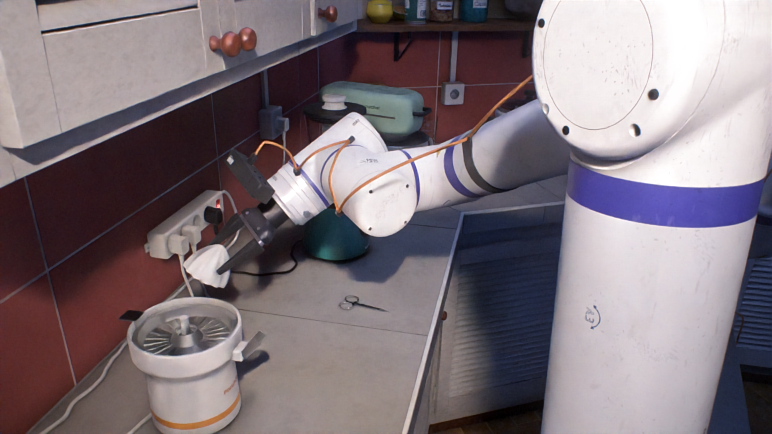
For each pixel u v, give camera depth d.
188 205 1.365
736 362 1.424
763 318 2.457
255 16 0.871
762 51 0.341
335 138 0.976
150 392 0.938
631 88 0.349
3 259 0.873
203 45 0.738
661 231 0.386
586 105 0.383
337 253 1.493
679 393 0.428
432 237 1.660
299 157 0.981
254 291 1.377
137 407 1.022
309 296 1.364
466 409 2.256
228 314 0.987
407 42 2.240
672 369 0.420
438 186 0.916
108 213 1.101
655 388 0.427
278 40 0.964
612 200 0.398
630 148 0.362
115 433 0.966
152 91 0.643
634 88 0.347
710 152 0.364
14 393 0.921
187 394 0.912
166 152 1.268
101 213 1.081
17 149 0.500
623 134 0.360
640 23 0.336
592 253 0.421
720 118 0.355
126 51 0.592
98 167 1.060
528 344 2.227
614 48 0.355
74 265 1.026
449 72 2.338
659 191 0.379
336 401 1.050
